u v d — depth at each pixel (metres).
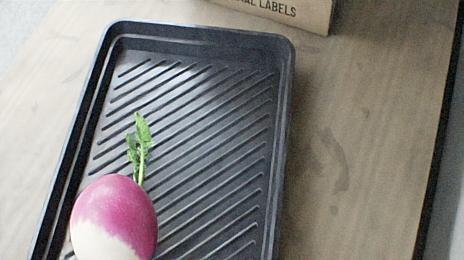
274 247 0.563
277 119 0.681
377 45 0.766
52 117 0.707
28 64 0.759
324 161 0.664
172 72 0.742
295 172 0.657
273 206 0.607
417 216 0.621
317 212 0.628
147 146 0.650
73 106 0.716
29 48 0.776
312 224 0.620
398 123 0.693
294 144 0.679
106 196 0.525
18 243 0.609
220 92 0.720
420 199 0.633
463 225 0.607
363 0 0.816
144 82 0.731
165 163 0.663
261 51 0.734
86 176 0.655
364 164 0.661
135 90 0.726
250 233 0.613
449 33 0.779
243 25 0.790
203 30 0.735
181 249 0.603
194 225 0.619
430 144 0.675
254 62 0.746
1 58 1.113
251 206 0.631
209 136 0.683
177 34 0.745
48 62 0.760
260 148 0.673
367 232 0.612
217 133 0.684
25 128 0.698
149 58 0.754
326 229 0.616
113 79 0.737
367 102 0.712
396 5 0.811
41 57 0.765
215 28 0.733
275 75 0.736
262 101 0.713
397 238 0.607
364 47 0.765
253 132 0.687
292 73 0.689
